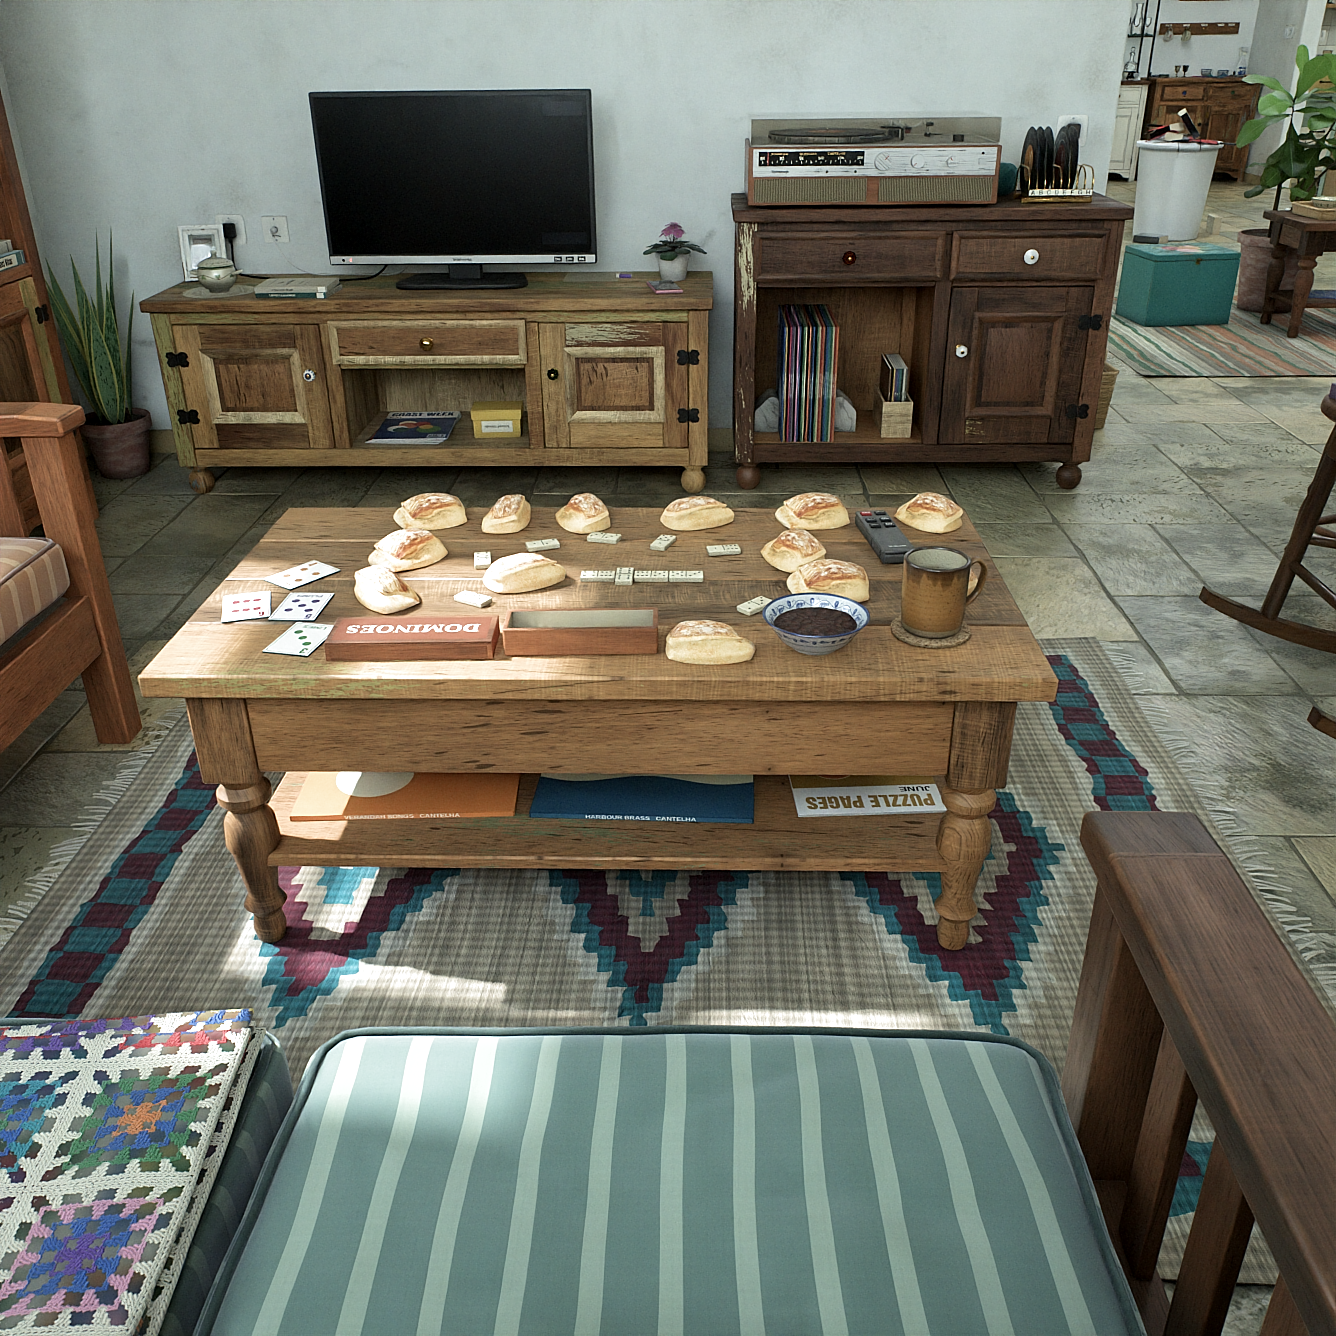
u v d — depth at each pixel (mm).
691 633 1480
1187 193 7458
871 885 1827
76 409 2001
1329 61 5054
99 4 3294
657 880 1844
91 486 3272
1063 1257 791
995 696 1454
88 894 1826
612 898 1806
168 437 3820
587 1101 909
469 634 1510
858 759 1548
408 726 1545
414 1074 937
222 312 3211
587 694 1469
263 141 3436
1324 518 2818
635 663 1490
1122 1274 802
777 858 1636
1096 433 3919
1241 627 2622
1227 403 4224
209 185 3493
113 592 2856
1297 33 9720
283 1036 1561
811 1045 961
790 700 1467
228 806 1603
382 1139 878
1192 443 3812
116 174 3487
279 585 1713
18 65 3367
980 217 3076
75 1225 789
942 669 1467
